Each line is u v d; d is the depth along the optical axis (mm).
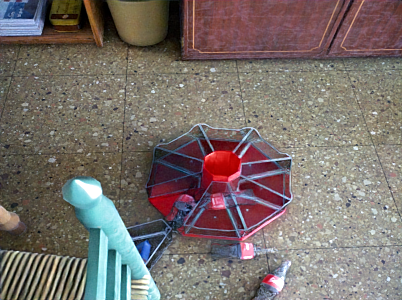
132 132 1401
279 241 1191
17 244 1166
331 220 1233
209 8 1283
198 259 1155
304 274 1138
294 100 1503
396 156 1372
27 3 1539
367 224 1229
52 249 1160
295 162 1348
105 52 1622
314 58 1629
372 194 1287
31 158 1331
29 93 1490
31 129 1398
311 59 1628
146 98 1490
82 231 1193
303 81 1559
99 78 1541
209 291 1105
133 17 1488
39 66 1569
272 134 1412
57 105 1461
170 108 1466
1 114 1431
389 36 1440
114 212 407
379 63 1625
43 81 1525
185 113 1455
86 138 1382
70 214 1223
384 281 1132
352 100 1510
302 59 1627
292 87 1540
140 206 1244
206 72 1573
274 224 1221
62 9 1573
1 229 1095
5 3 1536
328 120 1453
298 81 1558
